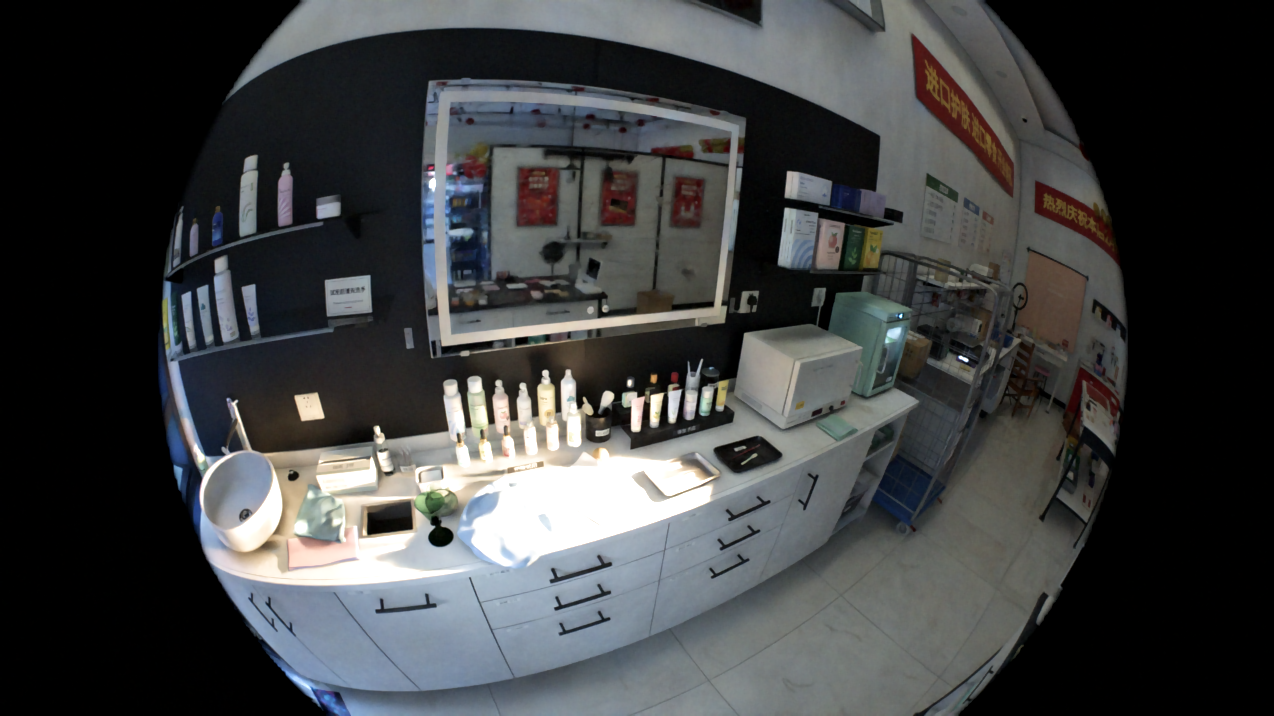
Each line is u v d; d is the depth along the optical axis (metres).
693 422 1.387
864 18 1.288
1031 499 1.922
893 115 1.669
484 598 0.856
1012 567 1.395
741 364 1.605
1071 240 2.894
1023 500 1.943
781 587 1.657
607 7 0.921
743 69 1.203
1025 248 3.766
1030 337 3.654
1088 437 1.332
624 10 0.947
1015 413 3.264
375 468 0.993
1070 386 3.181
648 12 0.979
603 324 1.281
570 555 0.933
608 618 1.066
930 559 1.683
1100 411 1.452
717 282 1.435
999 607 1.157
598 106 1.014
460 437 1.030
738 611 1.537
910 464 2.295
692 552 1.185
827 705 1.003
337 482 0.881
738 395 1.641
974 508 2.007
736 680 1.194
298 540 0.680
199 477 0.645
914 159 1.881
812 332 1.644
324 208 0.638
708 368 1.514
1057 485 1.658
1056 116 1.784
